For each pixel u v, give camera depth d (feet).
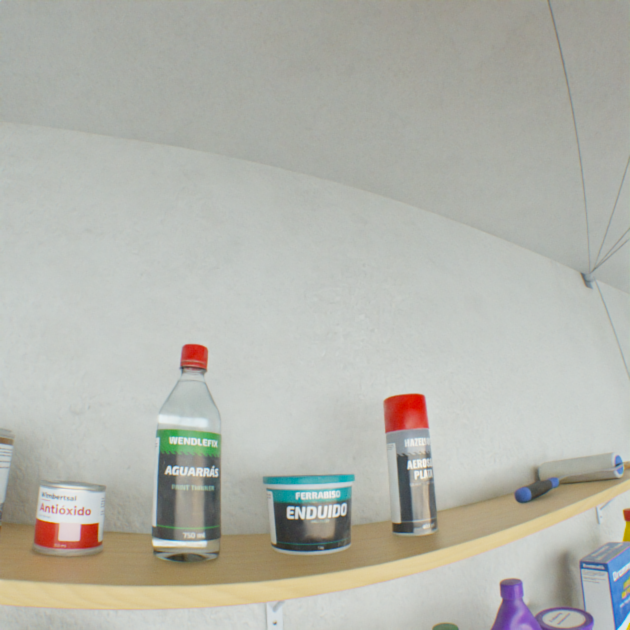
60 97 1.777
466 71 1.841
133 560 0.898
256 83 1.927
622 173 2.507
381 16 1.553
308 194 2.607
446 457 2.116
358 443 1.936
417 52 1.748
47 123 1.928
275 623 1.327
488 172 2.652
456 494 2.027
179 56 1.693
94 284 1.707
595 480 1.891
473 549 1.076
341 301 2.303
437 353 2.445
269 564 0.982
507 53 1.696
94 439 1.412
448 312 2.664
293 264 2.278
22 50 1.441
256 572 0.890
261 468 1.677
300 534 1.128
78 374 1.498
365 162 2.595
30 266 1.583
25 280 1.545
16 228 1.620
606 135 2.164
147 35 1.542
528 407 2.616
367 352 2.217
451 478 2.064
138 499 1.384
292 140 2.376
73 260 1.704
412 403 1.550
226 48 1.689
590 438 2.826
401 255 2.717
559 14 1.429
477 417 2.353
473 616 1.693
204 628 1.231
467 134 2.309
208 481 1.095
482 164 2.574
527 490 1.704
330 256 2.427
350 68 1.861
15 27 1.316
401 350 2.329
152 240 1.955
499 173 2.653
